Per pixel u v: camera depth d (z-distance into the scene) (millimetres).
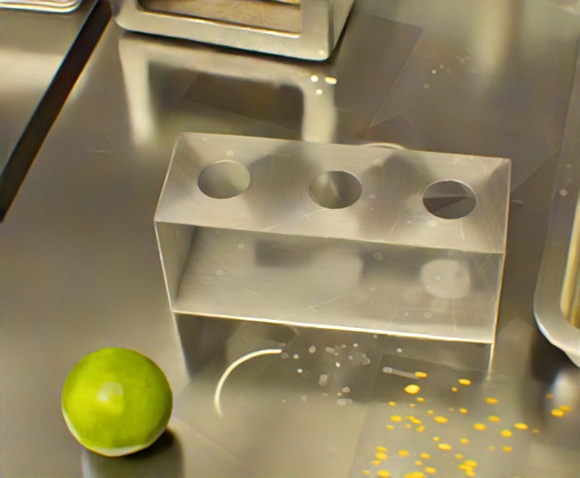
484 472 847
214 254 975
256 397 895
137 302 952
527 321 923
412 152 896
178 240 942
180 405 893
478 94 1072
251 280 958
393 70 1095
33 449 875
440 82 1083
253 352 919
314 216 864
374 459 858
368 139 1045
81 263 978
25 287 966
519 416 873
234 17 1141
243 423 882
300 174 888
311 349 918
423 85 1082
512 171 1016
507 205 861
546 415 872
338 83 1088
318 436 872
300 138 1049
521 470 846
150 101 1086
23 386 909
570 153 936
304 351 917
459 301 936
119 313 946
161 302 951
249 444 871
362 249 971
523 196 999
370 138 1046
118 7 1119
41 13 1168
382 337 921
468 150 1032
